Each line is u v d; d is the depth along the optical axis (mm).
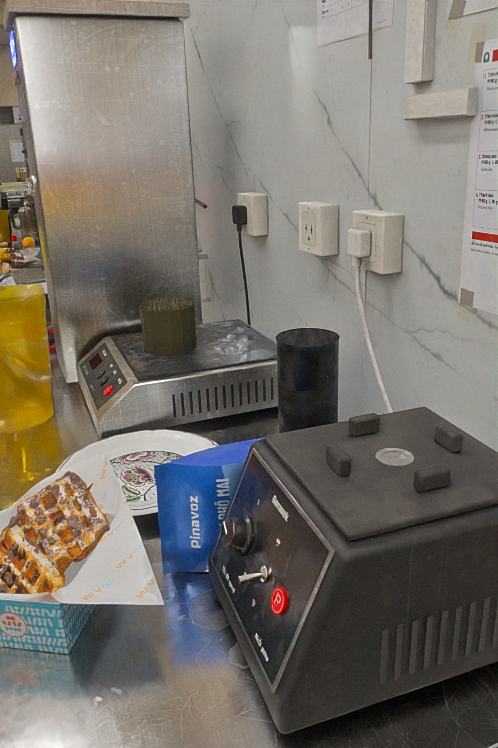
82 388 1298
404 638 544
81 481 776
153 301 1278
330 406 1001
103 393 1143
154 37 1260
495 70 688
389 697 564
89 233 1330
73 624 659
